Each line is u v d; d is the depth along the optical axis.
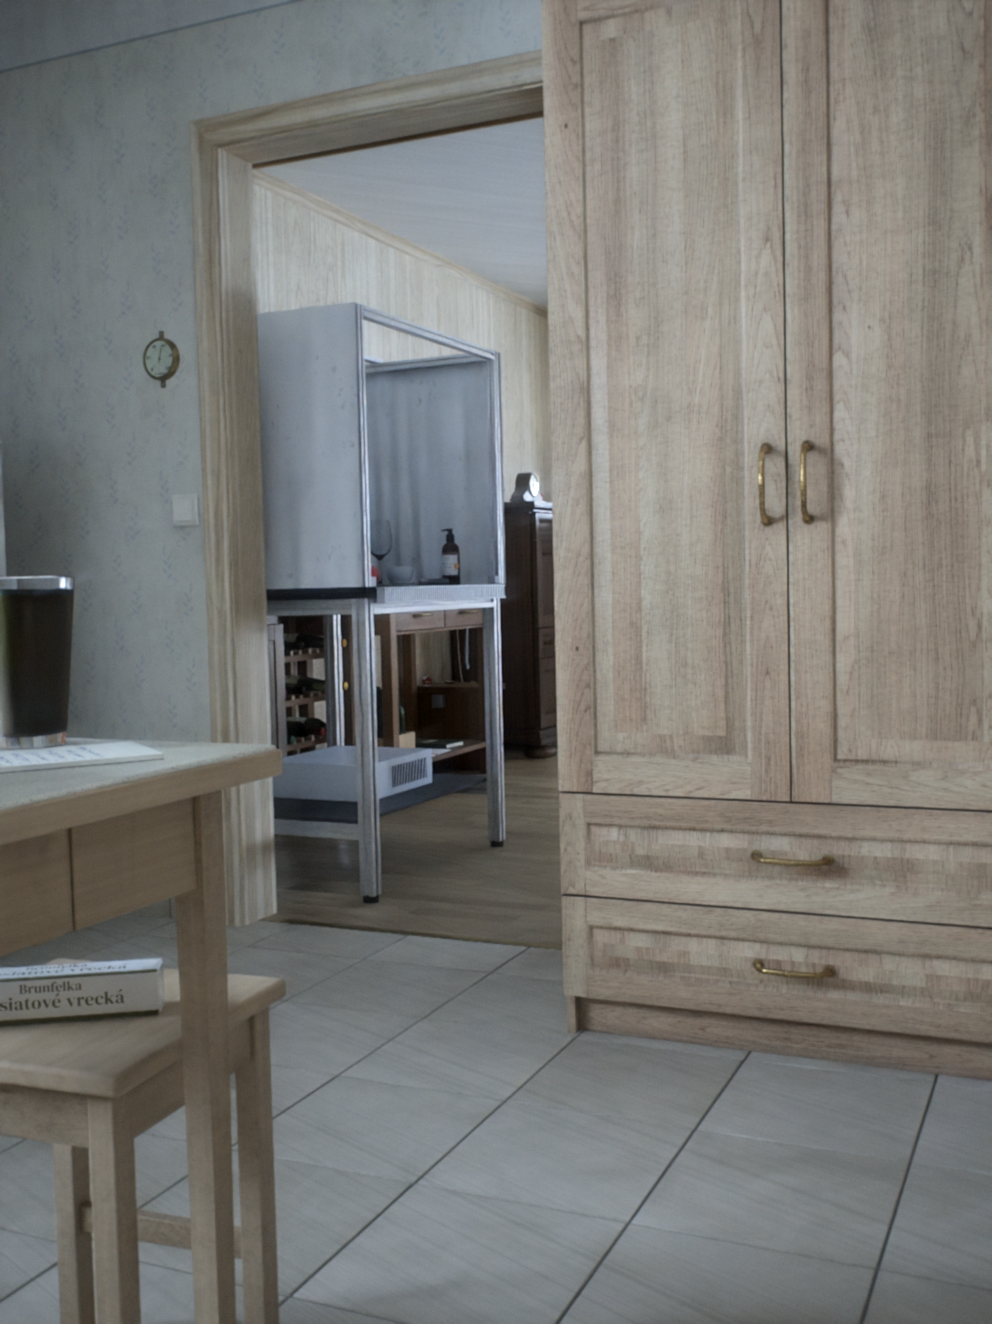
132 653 3.586
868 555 2.287
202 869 1.102
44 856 0.942
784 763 2.366
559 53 2.464
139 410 3.530
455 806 5.285
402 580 4.430
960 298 2.202
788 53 2.293
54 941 3.372
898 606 2.271
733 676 2.400
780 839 2.384
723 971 2.438
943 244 2.208
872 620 2.290
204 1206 1.123
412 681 6.320
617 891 2.510
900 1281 1.651
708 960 2.445
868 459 2.278
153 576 3.542
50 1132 1.236
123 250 3.523
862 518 2.287
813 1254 1.722
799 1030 2.427
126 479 3.561
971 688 2.229
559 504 2.515
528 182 5.480
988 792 2.227
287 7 3.275
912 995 2.304
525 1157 2.034
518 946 3.220
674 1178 1.951
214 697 3.459
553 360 2.503
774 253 2.322
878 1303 1.602
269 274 5.349
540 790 5.641
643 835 2.488
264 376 3.699
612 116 2.430
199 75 3.393
